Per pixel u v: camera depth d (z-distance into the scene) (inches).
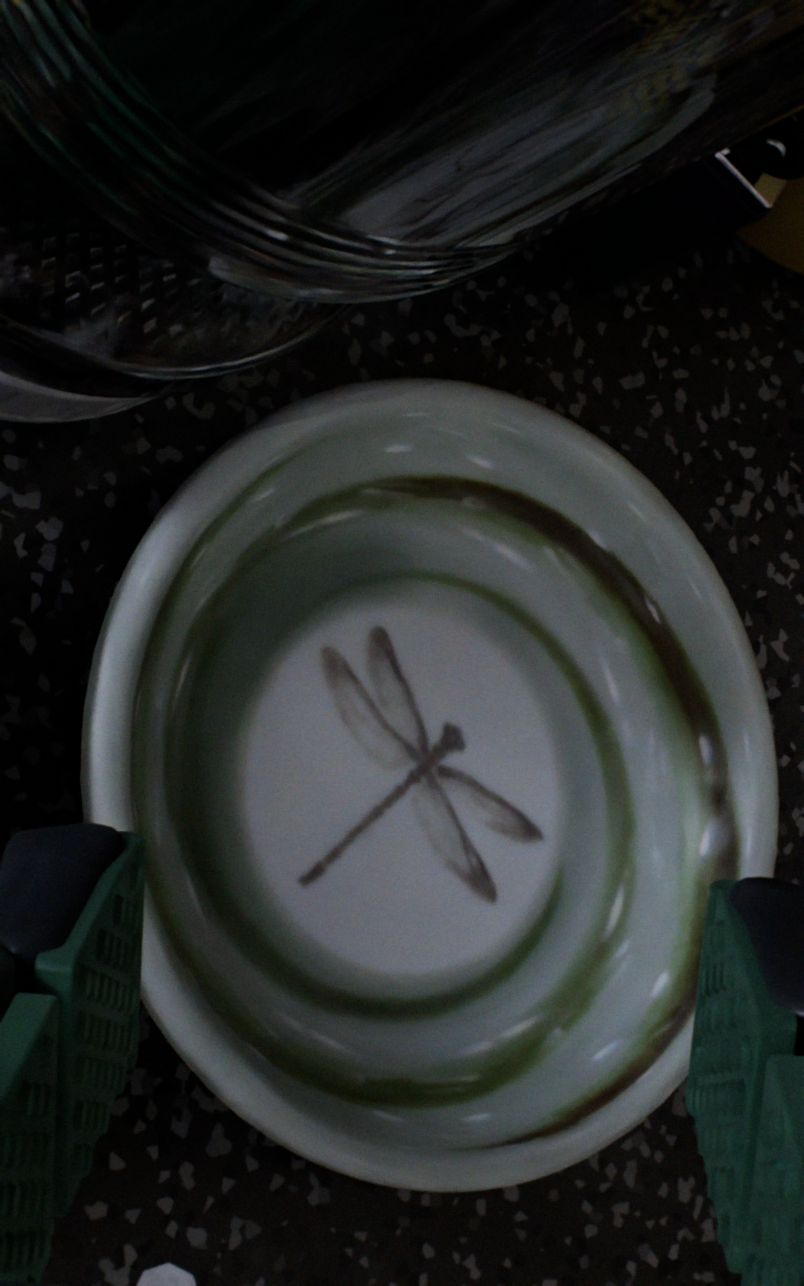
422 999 11.57
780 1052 7.98
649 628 12.26
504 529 12.05
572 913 12.06
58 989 8.00
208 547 10.98
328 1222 11.55
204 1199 11.24
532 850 12.04
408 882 11.64
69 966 7.99
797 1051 8.04
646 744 12.32
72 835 8.99
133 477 11.56
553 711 12.20
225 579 11.21
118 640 10.41
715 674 12.19
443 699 11.89
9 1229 7.21
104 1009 8.67
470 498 11.93
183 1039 10.32
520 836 12.01
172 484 11.66
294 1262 11.43
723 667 12.16
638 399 13.19
